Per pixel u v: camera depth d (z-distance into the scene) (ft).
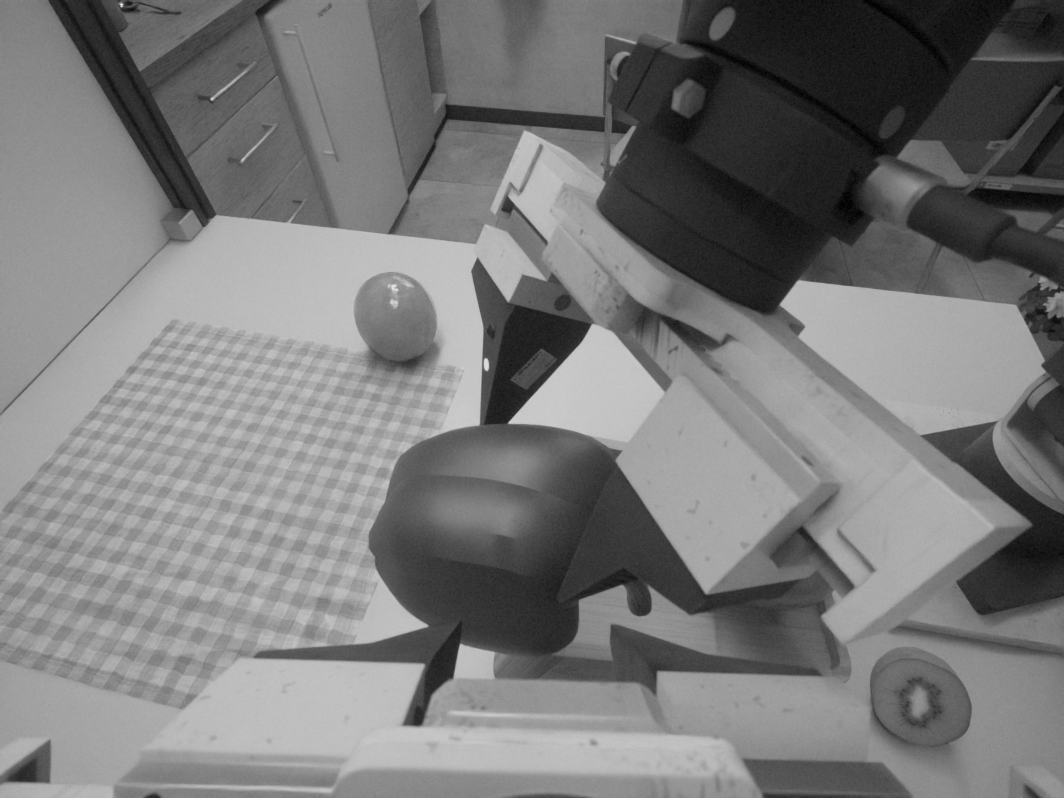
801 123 0.334
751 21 0.343
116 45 1.784
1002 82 4.164
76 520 1.463
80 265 1.864
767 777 0.313
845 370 1.804
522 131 8.671
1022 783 0.322
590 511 0.598
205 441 1.618
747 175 0.352
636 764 0.224
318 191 5.163
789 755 0.329
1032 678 1.240
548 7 7.474
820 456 0.340
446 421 1.671
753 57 0.345
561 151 0.670
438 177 7.838
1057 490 1.168
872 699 1.153
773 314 0.454
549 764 0.222
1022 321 1.949
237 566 1.388
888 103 0.343
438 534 0.544
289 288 2.040
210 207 2.280
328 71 5.003
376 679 0.338
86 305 1.906
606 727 0.244
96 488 1.521
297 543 1.426
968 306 1.996
